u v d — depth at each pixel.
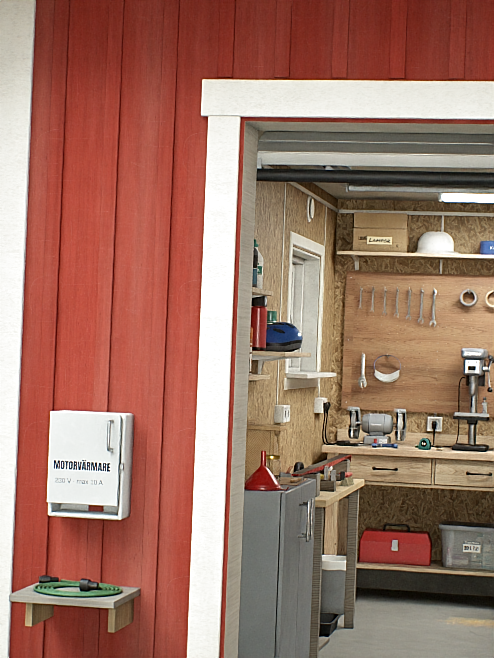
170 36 4.813
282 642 6.493
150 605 4.795
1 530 4.884
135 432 4.827
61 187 4.871
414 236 10.284
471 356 9.752
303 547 6.913
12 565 4.886
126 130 4.848
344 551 10.245
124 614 4.720
